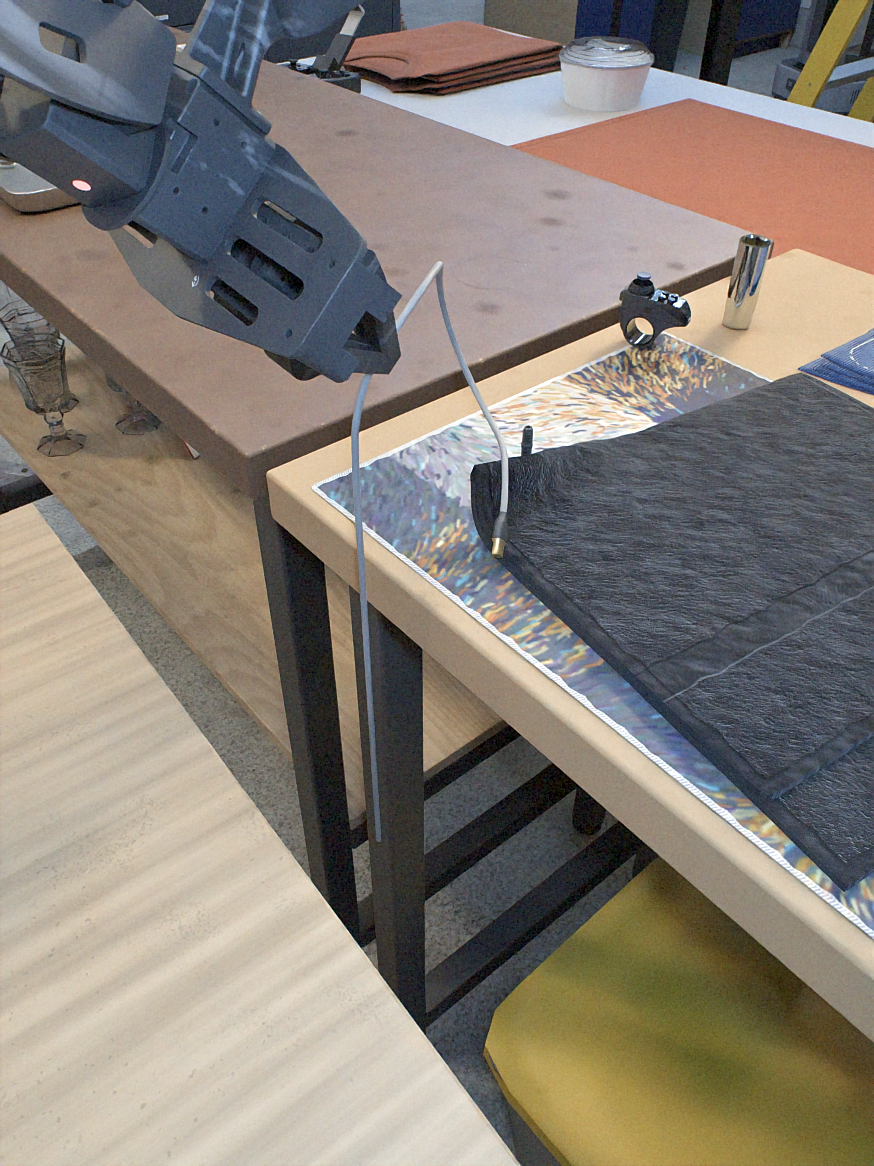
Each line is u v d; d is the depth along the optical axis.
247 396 0.631
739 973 0.963
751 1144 0.844
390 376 0.652
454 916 1.320
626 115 1.460
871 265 1.034
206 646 1.129
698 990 0.949
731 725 0.405
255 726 1.578
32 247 0.821
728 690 0.420
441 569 0.496
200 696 1.628
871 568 0.484
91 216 0.300
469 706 1.059
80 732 0.419
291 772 1.507
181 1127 0.299
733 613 0.458
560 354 0.677
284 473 0.563
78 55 0.267
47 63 0.245
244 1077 0.310
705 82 1.635
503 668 0.444
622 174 1.257
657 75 1.670
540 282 0.769
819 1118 0.860
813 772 0.389
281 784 1.489
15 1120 0.300
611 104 1.488
